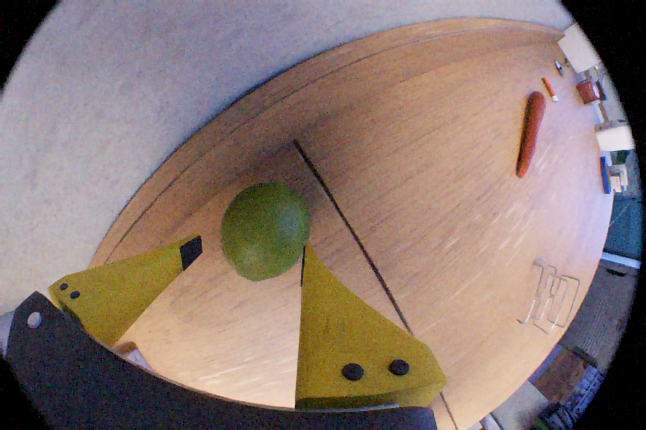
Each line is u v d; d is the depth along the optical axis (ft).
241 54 0.243
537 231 0.506
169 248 0.282
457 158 0.525
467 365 0.561
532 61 0.417
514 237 0.520
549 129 0.457
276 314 0.593
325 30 0.268
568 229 0.476
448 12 0.261
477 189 0.526
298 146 0.564
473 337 0.553
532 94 0.426
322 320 0.170
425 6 0.239
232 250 0.402
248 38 0.217
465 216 0.535
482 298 0.544
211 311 0.610
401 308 0.567
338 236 0.566
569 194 0.464
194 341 0.627
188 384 0.654
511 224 0.519
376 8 0.237
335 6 0.212
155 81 0.187
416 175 0.540
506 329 0.539
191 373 0.645
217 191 0.555
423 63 0.425
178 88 0.230
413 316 0.565
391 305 0.568
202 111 0.317
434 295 0.557
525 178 0.500
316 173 0.565
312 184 0.562
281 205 0.409
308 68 0.321
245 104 0.333
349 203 0.559
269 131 0.420
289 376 0.608
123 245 0.400
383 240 0.558
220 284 0.600
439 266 0.550
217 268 0.597
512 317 0.535
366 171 0.550
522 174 0.472
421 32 0.294
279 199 0.413
